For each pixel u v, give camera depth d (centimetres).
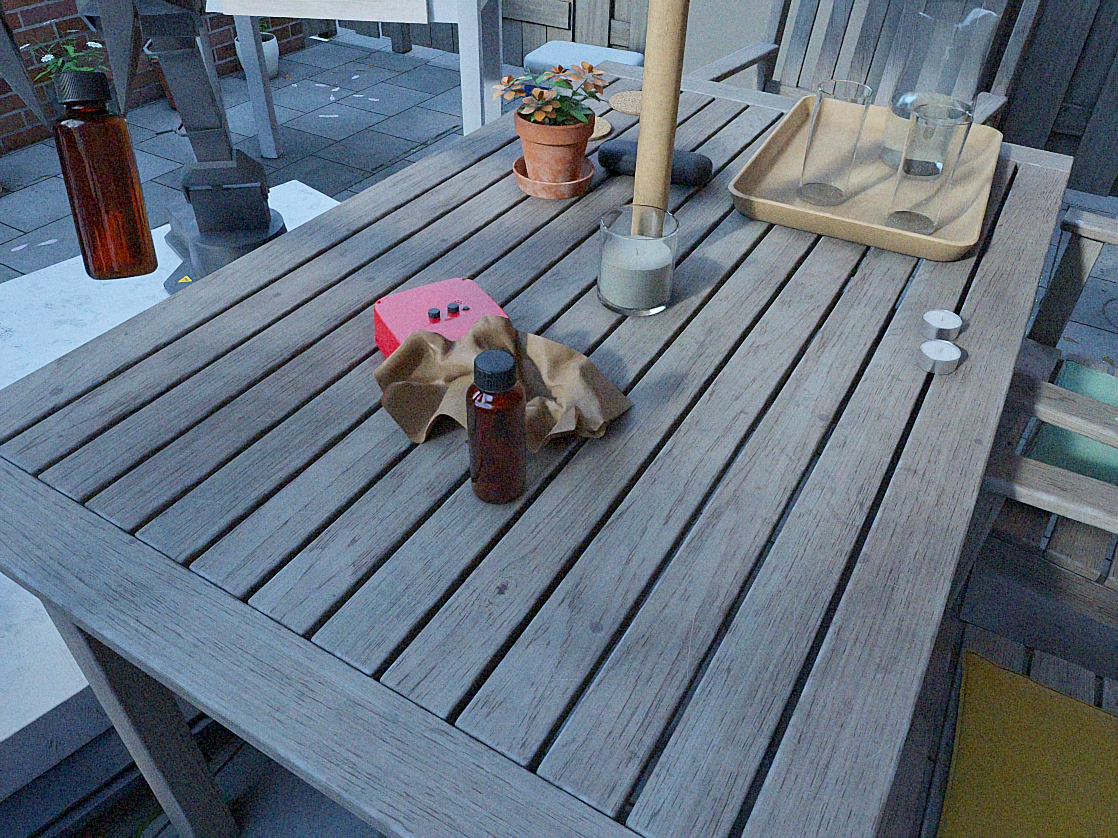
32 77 297.4
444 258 97.4
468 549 63.5
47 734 106.9
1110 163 272.2
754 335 86.5
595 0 332.0
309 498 67.2
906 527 66.1
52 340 104.9
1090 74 264.6
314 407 76.0
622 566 62.5
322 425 74.1
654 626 58.4
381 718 52.5
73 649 86.3
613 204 109.2
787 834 47.5
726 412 76.8
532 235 103.6
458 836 47.1
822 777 50.2
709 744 51.7
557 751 51.2
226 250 107.8
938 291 94.2
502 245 100.1
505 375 59.8
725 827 47.8
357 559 62.5
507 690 54.3
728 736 52.2
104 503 66.3
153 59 327.6
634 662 56.2
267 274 93.7
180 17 79.8
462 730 52.4
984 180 111.2
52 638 113.5
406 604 59.4
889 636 58.1
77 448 71.8
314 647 56.5
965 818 76.7
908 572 62.6
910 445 73.7
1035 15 165.9
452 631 57.8
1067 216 130.2
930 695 89.7
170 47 89.2
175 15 79.6
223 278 92.8
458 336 78.4
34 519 64.7
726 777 50.1
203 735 117.8
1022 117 278.1
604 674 55.4
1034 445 118.8
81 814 107.1
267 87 285.5
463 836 47.1
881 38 244.3
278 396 77.1
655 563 62.8
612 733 52.2
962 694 87.9
